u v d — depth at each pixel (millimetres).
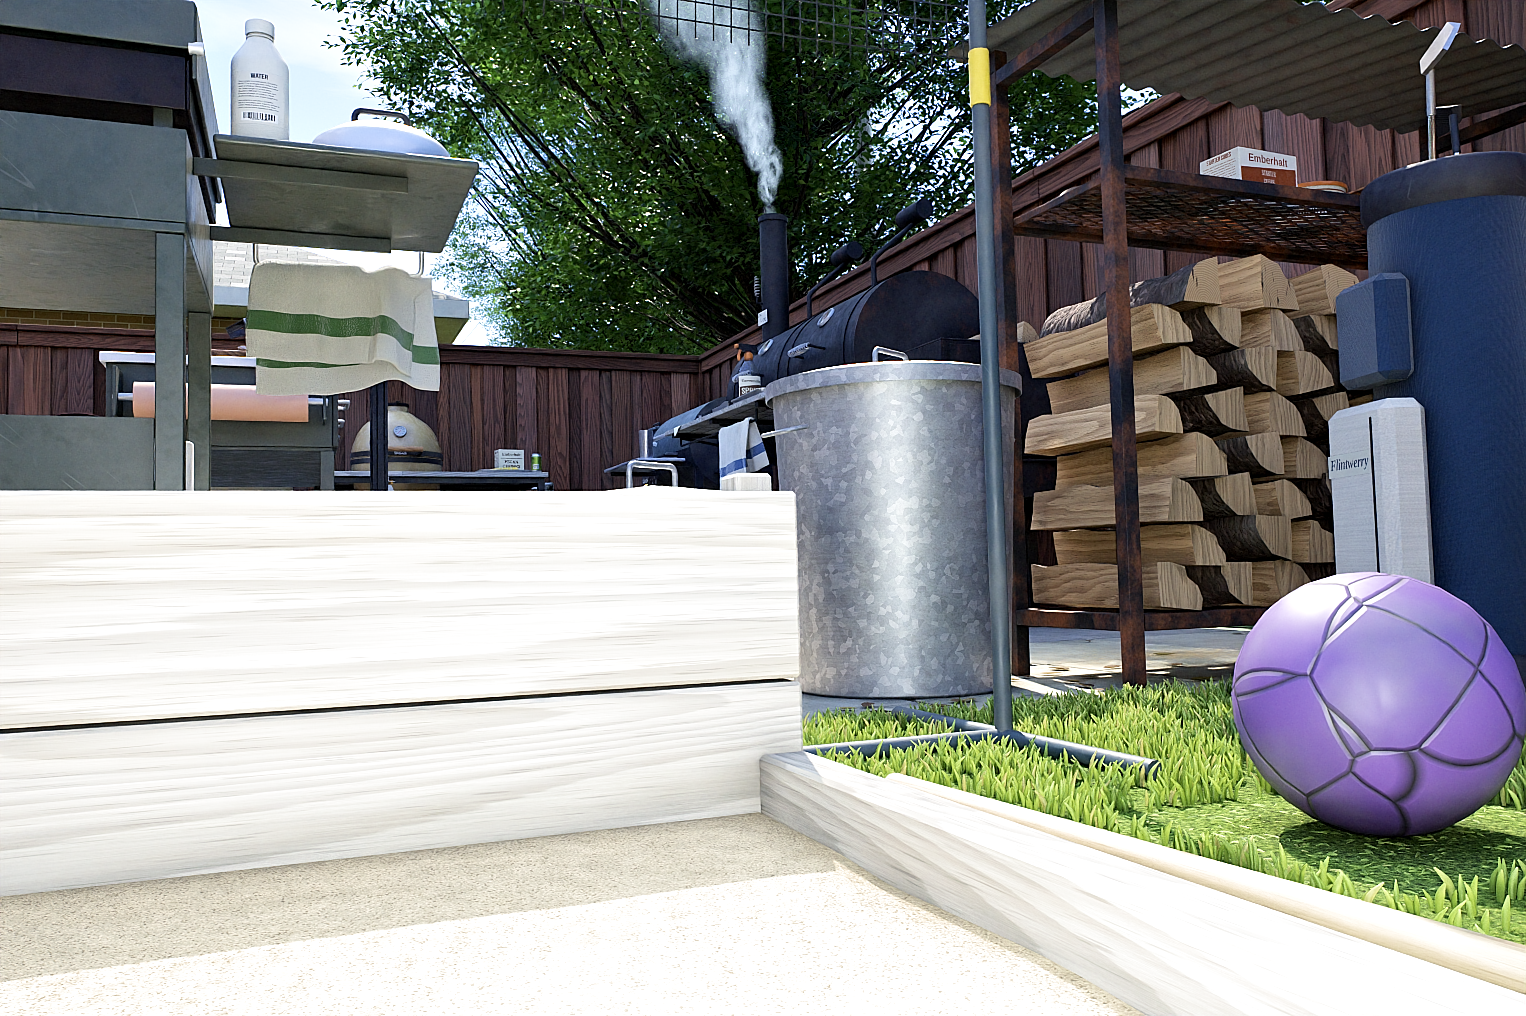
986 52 1453
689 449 6119
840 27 9017
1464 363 1666
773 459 5310
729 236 10486
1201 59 2413
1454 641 846
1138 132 4196
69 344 7196
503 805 779
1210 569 2077
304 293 2120
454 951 551
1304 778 881
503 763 781
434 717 766
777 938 558
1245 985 412
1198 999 434
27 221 1504
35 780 680
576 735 801
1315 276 2191
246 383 3489
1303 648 881
